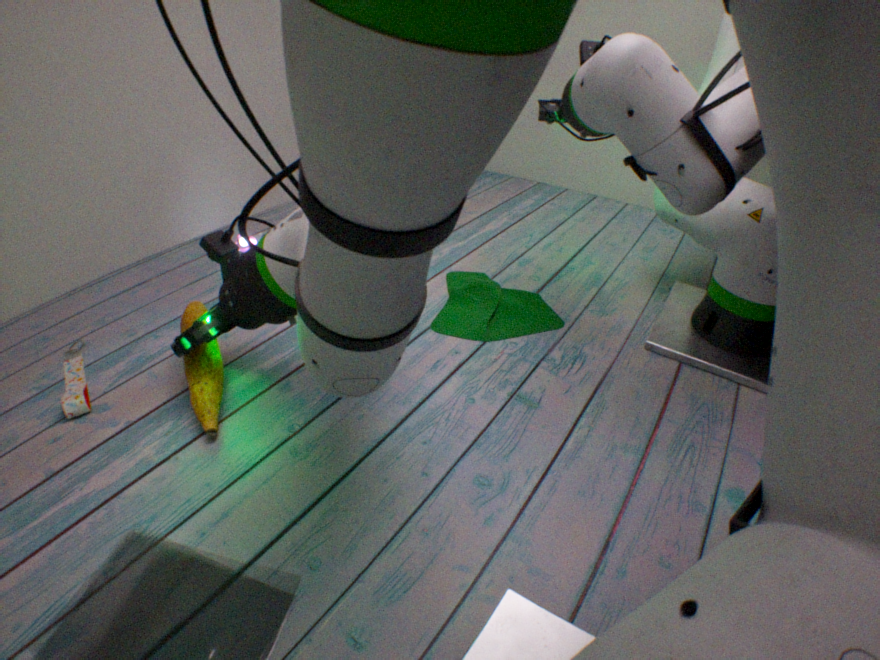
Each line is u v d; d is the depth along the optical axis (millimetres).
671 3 1043
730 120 480
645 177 622
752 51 196
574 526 494
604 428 616
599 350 760
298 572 445
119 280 934
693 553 460
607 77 477
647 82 465
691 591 196
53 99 738
